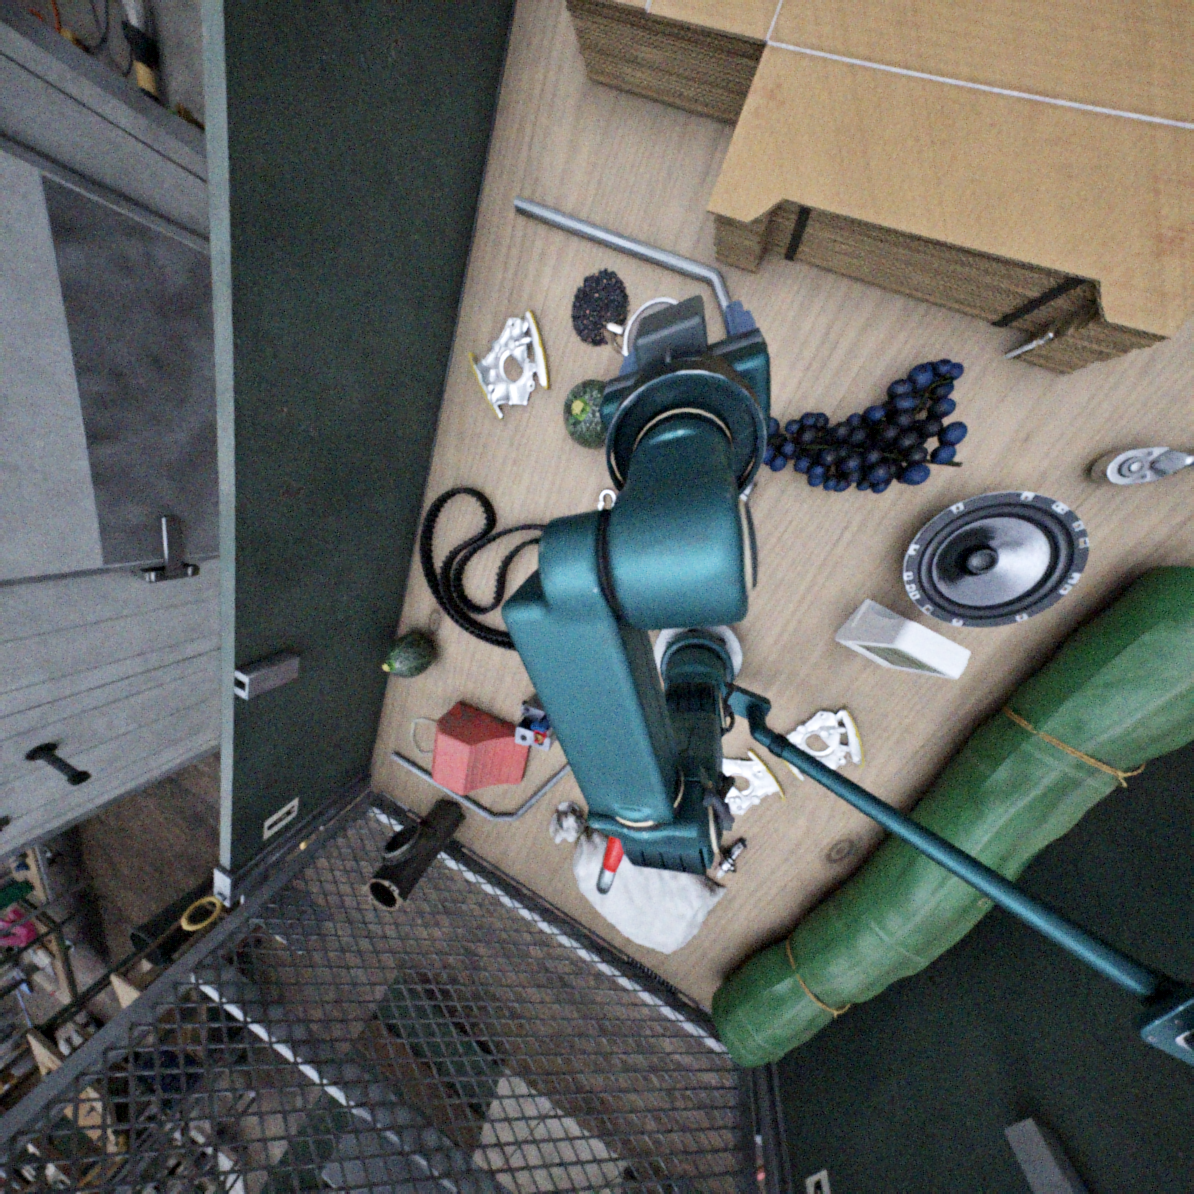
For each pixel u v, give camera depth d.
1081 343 0.378
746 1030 0.719
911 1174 0.531
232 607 0.492
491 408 0.632
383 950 2.349
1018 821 0.476
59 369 0.995
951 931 0.538
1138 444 0.433
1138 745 0.418
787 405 0.512
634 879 0.732
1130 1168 0.386
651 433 0.139
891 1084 0.596
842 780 0.432
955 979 0.578
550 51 0.486
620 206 0.506
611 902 0.727
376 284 0.473
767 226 0.427
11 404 0.957
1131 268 0.330
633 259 0.518
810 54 0.348
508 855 0.939
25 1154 3.903
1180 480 0.432
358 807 0.968
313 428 0.479
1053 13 0.308
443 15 0.421
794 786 0.664
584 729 0.149
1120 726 0.418
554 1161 2.417
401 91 0.414
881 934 0.579
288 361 0.424
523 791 0.863
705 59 0.399
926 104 0.337
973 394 0.458
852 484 0.516
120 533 1.228
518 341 0.575
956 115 0.334
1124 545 0.459
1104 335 0.361
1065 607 0.490
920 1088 0.561
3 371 0.929
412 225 0.482
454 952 2.122
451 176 0.501
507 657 0.769
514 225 0.548
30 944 3.151
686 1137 1.954
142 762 1.697
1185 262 0.322
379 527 0.651
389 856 0.797
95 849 3.226
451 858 0.953
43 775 1.412
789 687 0.618
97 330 1.019
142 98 0.989
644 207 0.499
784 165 0.371
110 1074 0.557
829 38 0.343
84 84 0.917
